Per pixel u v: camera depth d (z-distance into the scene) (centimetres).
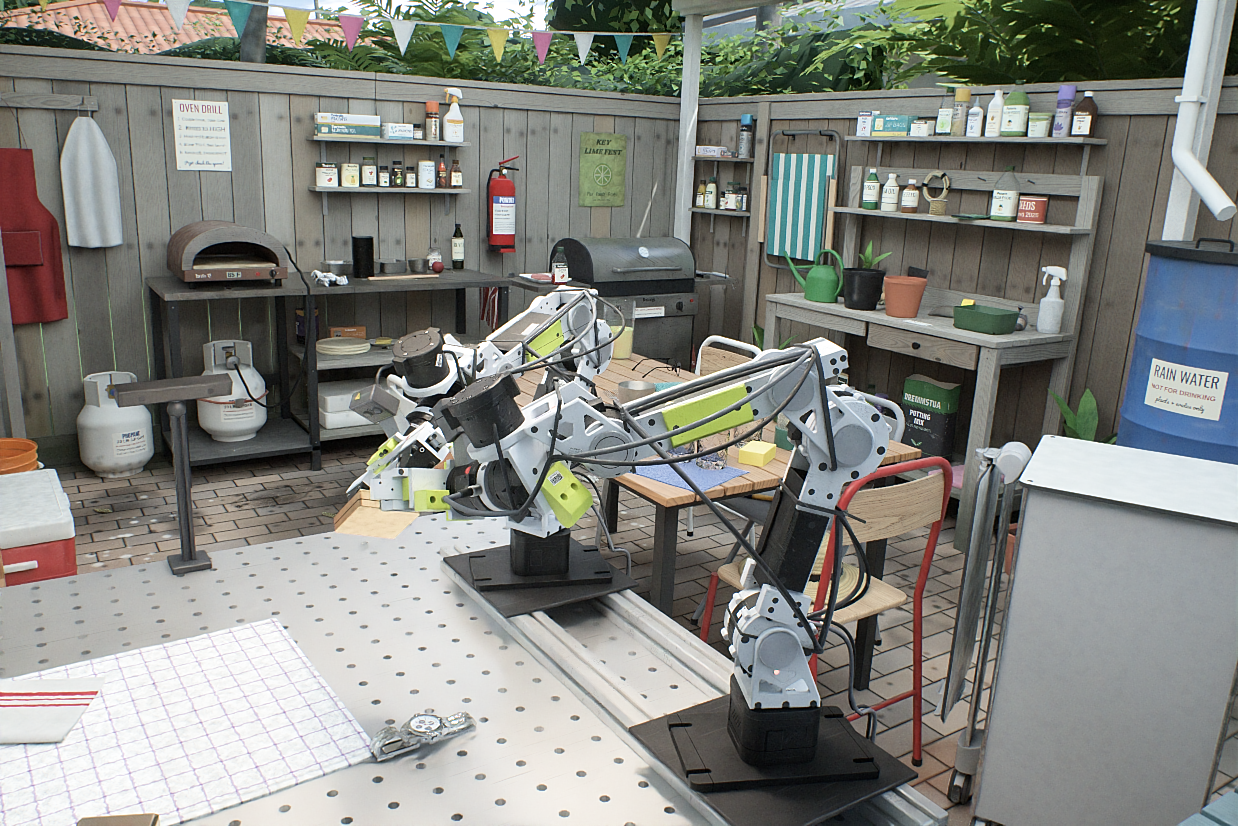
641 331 506.6
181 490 152.7
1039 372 405.8
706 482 223.5
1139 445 310.9
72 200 415.8
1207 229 342.4
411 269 495.8
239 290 408.7
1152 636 184.8
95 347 438.6
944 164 434.4
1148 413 306.8
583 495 92.6
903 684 281.5
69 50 402.4
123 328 443.0
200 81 433.5
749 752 101.3
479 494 94.6
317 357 453.5
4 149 397.2
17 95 397.5
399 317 514.8
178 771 104.8
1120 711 190.7
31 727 110.4
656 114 568.3
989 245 419.5
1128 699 189.5
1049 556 191.6
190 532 155.0
